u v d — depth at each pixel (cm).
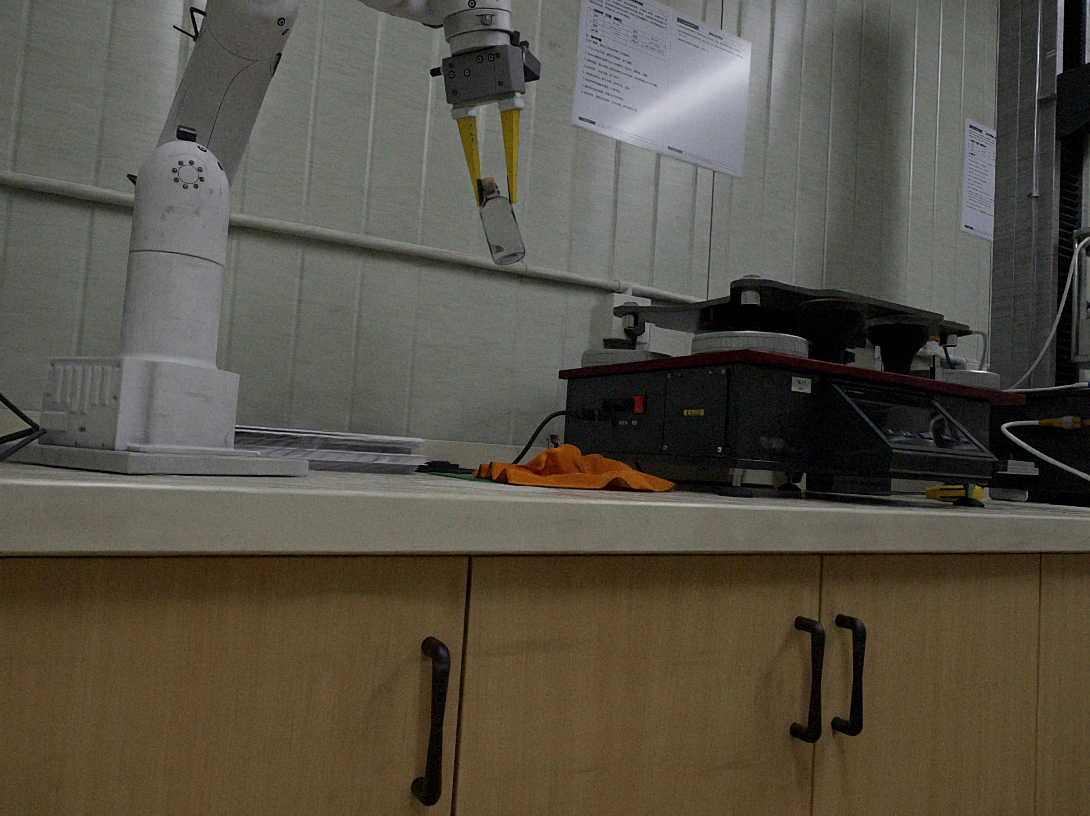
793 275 176.5
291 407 123.1
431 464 122.8
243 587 57.4
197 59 83.2
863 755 88.4
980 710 98.9
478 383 138.6
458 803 65.0
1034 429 147.7
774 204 174.1
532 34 145.6
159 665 54.6
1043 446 146.0
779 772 82.3
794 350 100.9
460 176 137.9
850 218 185.9
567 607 70.5
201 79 83.2
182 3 117.0
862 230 187.8
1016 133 166.6
